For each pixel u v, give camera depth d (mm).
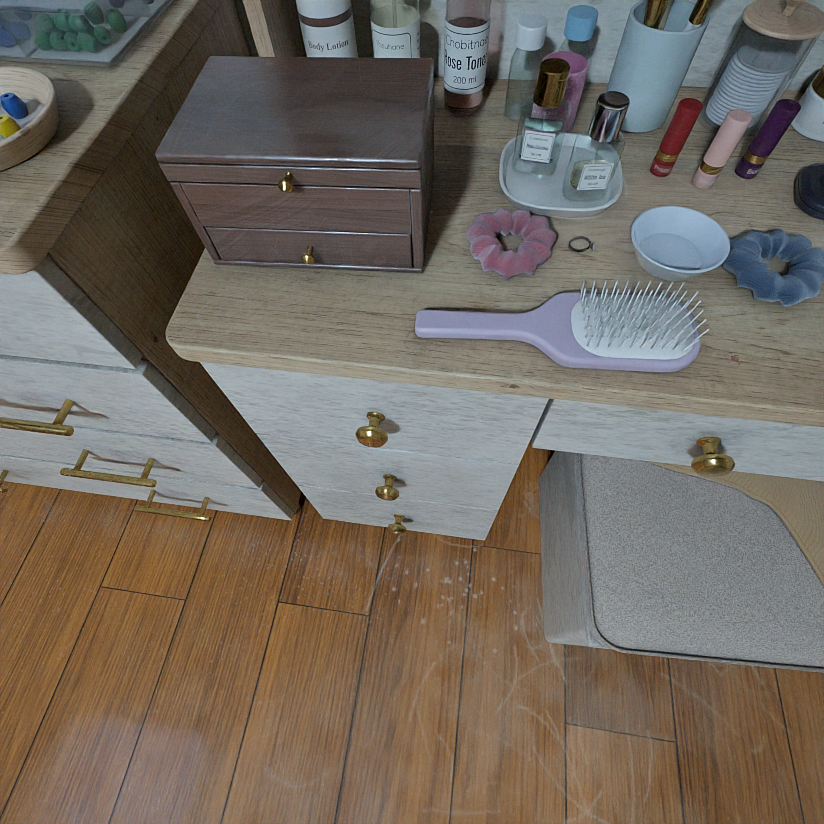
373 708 905
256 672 941
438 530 897
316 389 459
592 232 448
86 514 1110
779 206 456
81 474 705
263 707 912
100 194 390
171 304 499
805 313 394
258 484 780
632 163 494
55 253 354
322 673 936
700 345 368
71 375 493
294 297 422
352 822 826
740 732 867
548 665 929
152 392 502
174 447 656
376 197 362
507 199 468
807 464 451
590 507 637
